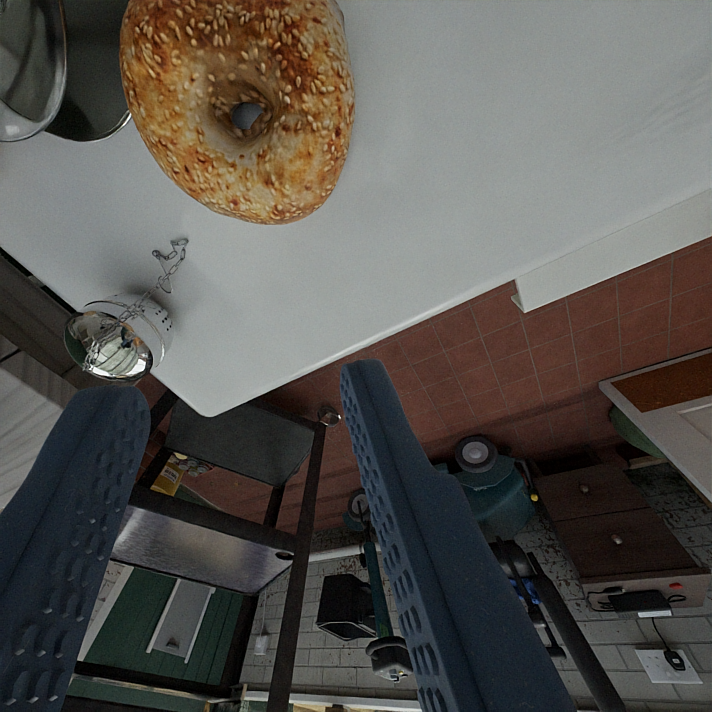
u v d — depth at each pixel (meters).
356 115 0.132
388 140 0.136
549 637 1.170
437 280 0.174
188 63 0.103
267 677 1.762
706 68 0.115
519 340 1.143
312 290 0.184
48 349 0.261
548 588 0.981
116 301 0.165
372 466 0.059
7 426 0.251
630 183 0.138
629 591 1.087
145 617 1.627
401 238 0.161
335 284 0.181
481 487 1.308
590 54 0.115
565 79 0.120
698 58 0.113
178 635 1.710
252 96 0.113
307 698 1.561
